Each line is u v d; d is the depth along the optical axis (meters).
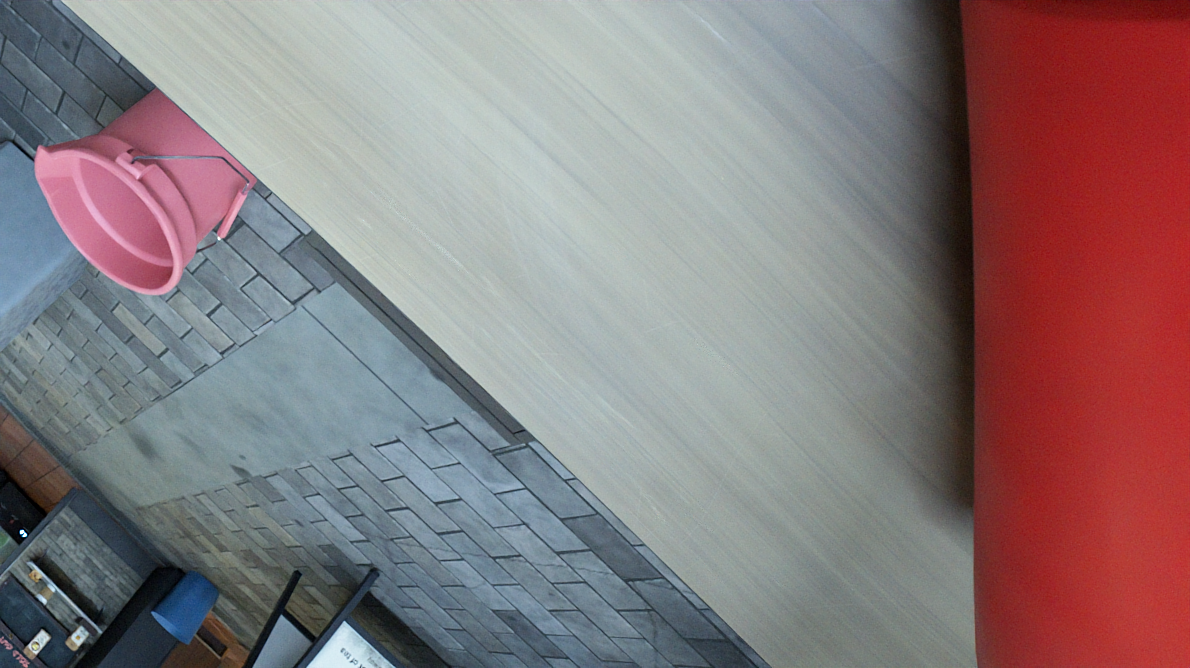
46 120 1.833
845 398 0.140
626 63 0.139
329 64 0.193
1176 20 0.055
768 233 0.135
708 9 0.122
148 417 2.582
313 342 1.611
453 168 0.185
